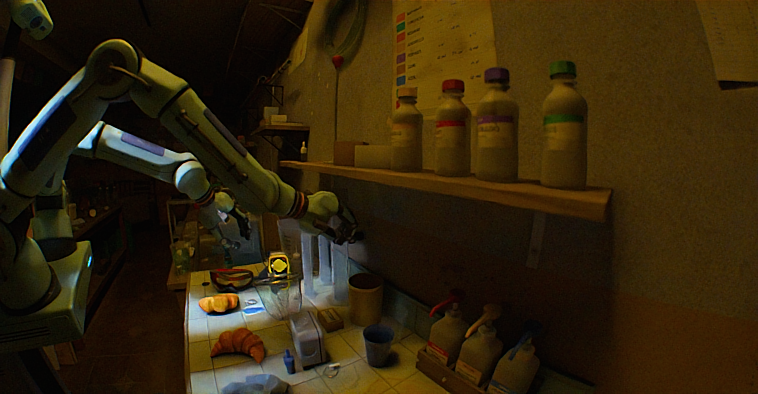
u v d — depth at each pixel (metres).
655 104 0.194
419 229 0.587
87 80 0.205
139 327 1.245
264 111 1.218
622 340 0.217
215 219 0.609
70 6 0.772
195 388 0.323
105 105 0.266
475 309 0.457
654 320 0.182
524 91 0.363
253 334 0.500
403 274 0.638
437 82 0.515
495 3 0.375
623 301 0.230
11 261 0.133
